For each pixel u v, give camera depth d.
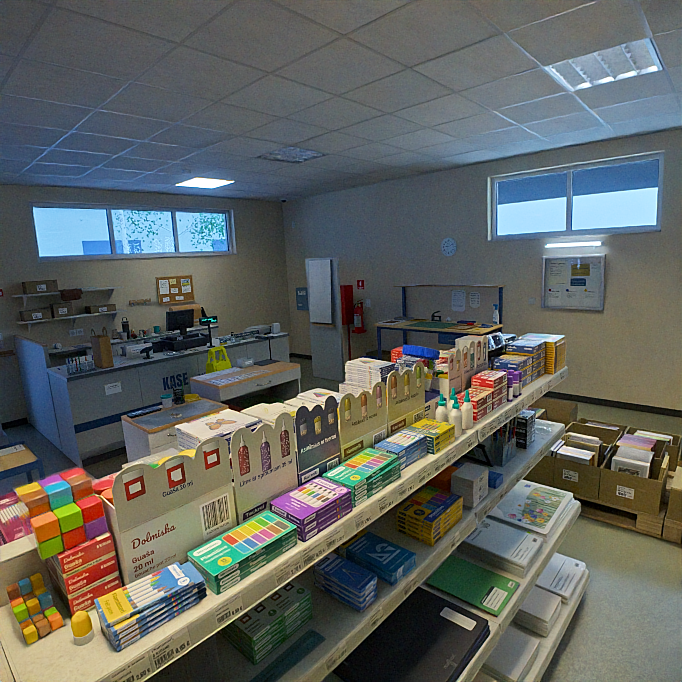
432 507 1.389
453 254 6.029
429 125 3.857
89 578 0.717
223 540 0.842
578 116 3.713
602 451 3.151
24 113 2.938
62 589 0.715
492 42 2.349
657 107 3.489
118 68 2.408
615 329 4.839
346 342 7.666
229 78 2.661
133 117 3.216
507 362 1.800
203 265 7.108
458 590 1.648
